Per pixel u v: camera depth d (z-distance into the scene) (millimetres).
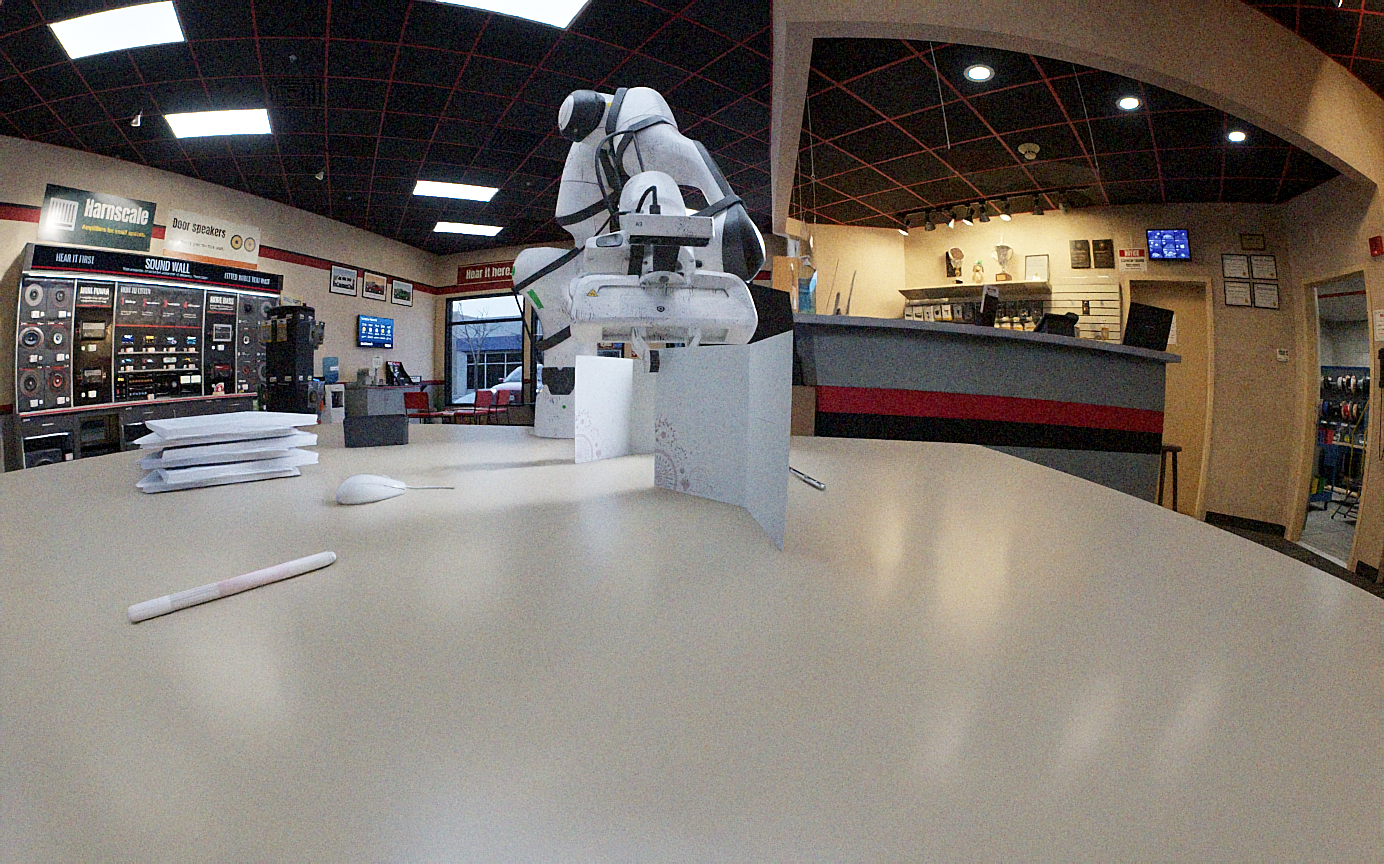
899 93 2542
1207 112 1389
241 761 100
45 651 100
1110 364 1842
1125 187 2807
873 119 2952
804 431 2088
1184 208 2590
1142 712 115
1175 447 1900
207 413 4385
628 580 281
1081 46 1350
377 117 3920
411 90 3561
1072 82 1827
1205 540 277
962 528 375
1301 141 849
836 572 291
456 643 198
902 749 131
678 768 131
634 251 540
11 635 93
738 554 327
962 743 128
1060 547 309
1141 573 238
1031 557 294
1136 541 301
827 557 319
